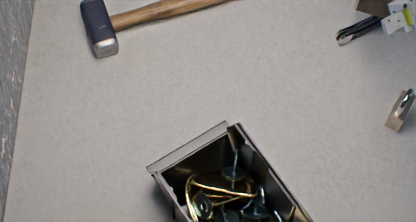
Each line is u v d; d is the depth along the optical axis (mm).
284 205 1187
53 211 1263
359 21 1404
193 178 1234
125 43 1386
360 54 1377
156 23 1403
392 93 1347
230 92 1348
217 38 1390
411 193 1275
